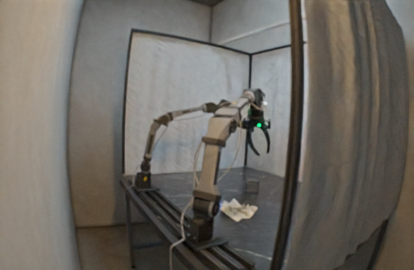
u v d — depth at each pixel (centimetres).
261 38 209.4
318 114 39.6
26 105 27.4
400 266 92.4
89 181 219.3
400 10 97.1
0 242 11.9
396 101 78.4
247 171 200.7
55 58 58.9
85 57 207.6
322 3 41.6
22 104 24.9
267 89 200.7
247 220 99.7
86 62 208.8
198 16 272.8
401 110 84.1
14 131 21.2
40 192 37.6
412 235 91.1
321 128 40.9
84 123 213.7
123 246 194.6
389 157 76.8
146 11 237.0
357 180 55.9
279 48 183.3
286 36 183.8
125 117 157.7
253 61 215.4
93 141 220.1
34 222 27.6
